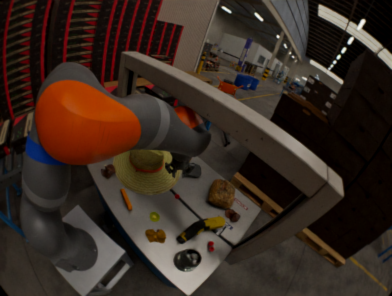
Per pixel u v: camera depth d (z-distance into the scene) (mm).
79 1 1166
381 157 740
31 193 168
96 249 519
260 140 361
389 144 642
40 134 131
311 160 312
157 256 507
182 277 459
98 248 535
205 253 571
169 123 368
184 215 700
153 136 335
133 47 3028
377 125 733
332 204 264
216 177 956
